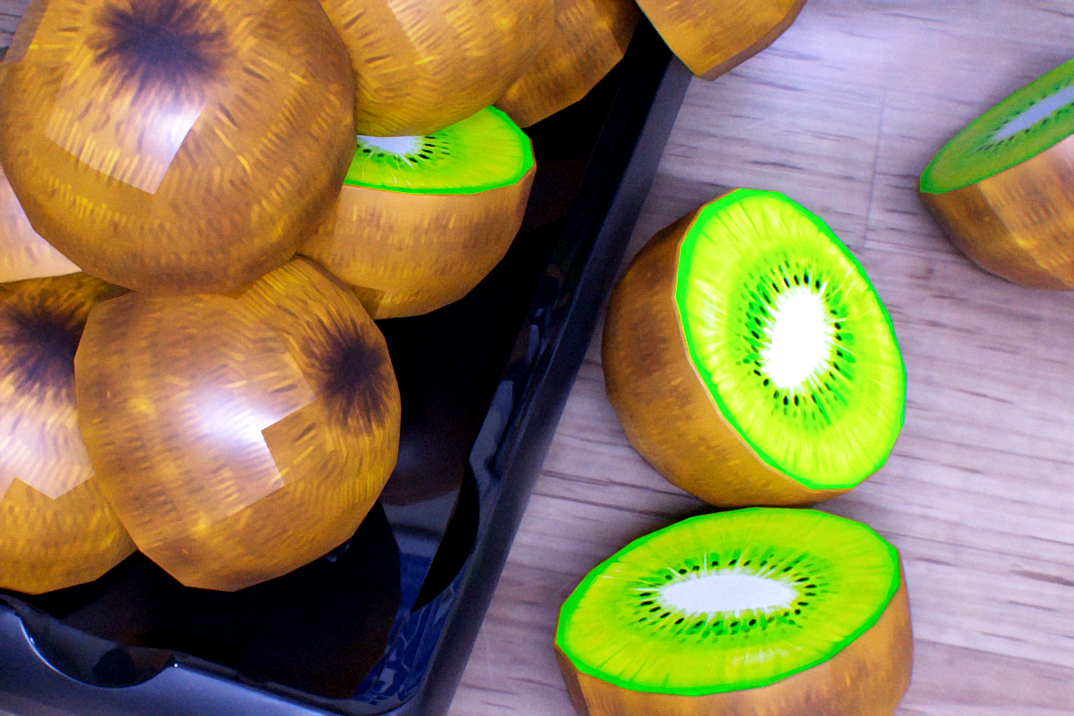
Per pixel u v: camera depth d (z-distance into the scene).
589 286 0.430
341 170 0.377
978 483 0.439
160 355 0.372
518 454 0.407
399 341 0.437
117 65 0.353
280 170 0.360
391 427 0.388
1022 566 0.428
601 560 0.431
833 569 0.386
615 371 0.415
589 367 0.456
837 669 0.364
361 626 0.403
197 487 0.371
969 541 0.432
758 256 0.419
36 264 0.387
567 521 0.436
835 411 0.417
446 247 0.407
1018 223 0.432
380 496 0.418
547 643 0.422
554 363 0.418
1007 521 0.434
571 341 0.425
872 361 0.428
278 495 0.372
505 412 0.412
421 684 0.382
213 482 0.370
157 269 0.366
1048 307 0.462
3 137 0.367
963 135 0.469
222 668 0.384
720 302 0.409
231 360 0.370
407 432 0.426
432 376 0.433
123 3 0.357
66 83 0.355
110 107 0.353
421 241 0.404
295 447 0.372
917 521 0.434
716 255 0.413
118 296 0.385
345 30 0.388
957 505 0.436
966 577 0.427
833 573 0.385
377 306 0.414
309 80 0.361
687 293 0.405
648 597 0.394
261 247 0.367
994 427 0.446
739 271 0.415
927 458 0.442
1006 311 0.461
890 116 0.491
